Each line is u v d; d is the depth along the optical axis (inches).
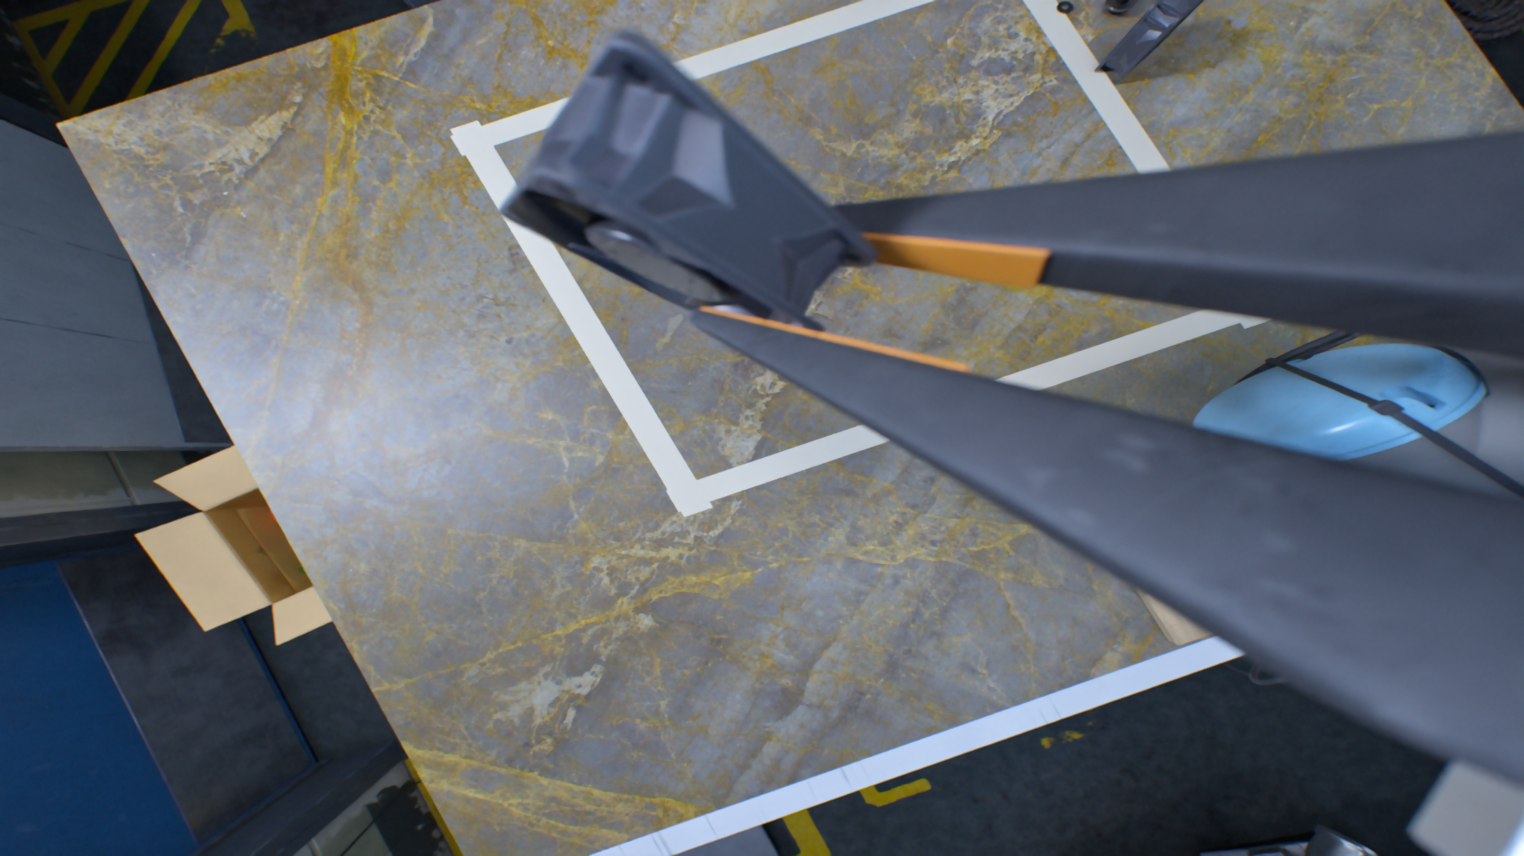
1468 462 6.75
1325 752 47.19
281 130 15.38
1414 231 2.18
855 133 15.34
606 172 2.56
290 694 47.62
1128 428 2.40
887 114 15.37
